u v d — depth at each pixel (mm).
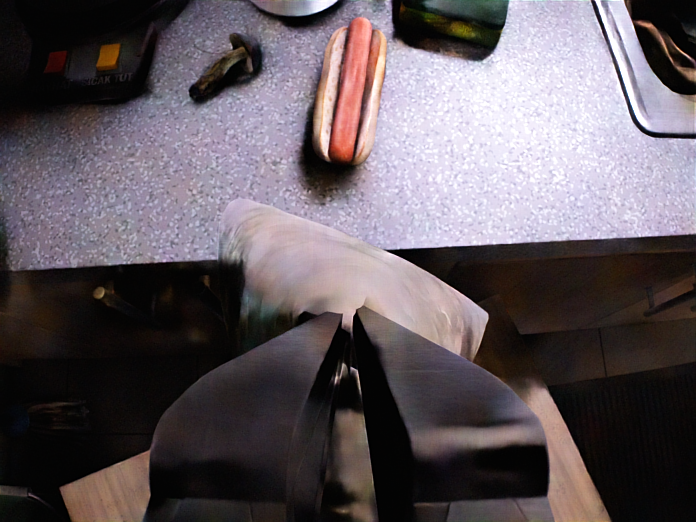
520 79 437
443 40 447
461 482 68
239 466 68
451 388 84
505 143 417
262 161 407
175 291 611
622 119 428
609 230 396
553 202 402
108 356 1077
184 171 404
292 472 73
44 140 411
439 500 69
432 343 107
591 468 1179
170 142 411
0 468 1107
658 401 1227
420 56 441
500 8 422
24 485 1140
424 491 68
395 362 97
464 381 87
